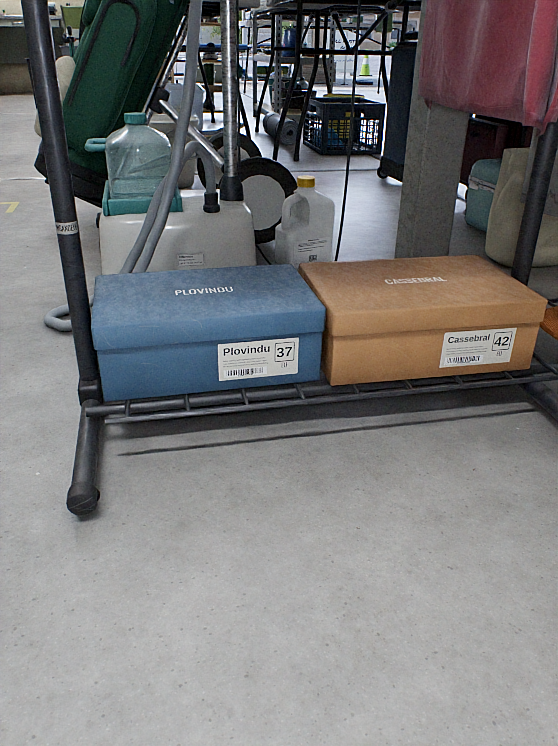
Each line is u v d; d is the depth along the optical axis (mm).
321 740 534
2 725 541
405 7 2696
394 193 2493
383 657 608
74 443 923
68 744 528
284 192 1774
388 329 898
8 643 615
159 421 980
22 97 6363
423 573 706
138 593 675
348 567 713
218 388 911
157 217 1198
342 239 1898
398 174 2576
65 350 1197
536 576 704
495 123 2103
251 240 1409
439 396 1062
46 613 649
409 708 561
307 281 1009
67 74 1719
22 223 2013
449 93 953
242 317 861
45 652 607
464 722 550
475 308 910
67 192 822
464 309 907
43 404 1020
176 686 578
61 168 805
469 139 2235
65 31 5231
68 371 1122
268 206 1782
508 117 814
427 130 1183
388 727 545
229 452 909
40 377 1101
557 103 690
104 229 1333
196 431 956
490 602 670
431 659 607
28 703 560
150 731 539
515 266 1033
